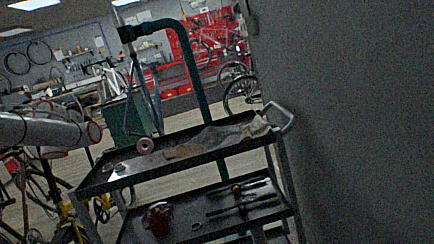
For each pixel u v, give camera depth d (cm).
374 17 48.2
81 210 99.0
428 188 47.4
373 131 58.7
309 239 150.6
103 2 629.3
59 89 739.4
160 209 125.3
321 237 124.9
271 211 111.5
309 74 83.9
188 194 139.7
